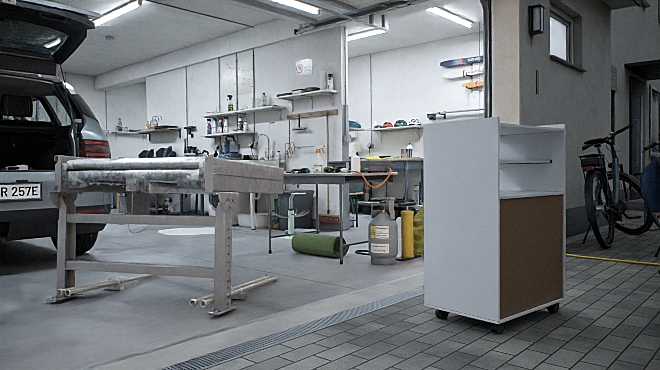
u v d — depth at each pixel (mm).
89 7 6107
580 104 5571
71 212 2951
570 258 4080
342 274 3560
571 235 5374
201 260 4185
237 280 3401
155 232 6176
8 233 3565
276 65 6807
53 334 2293
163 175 2625
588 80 5779
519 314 2270
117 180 2711
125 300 2896
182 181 2590
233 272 3672
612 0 6117
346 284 3246
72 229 2945
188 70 8218
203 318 2525
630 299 2788
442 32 7419
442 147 2364
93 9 6184
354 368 1866
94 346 2130
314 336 2233
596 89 6014
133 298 2940
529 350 2027
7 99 4171
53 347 2121
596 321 2397
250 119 7200
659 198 3882
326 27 6108
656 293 2912
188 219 2644
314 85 6348
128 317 2554
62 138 4366
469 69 7535
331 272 3635
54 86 4129
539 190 2625
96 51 8324
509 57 4376
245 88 7252
